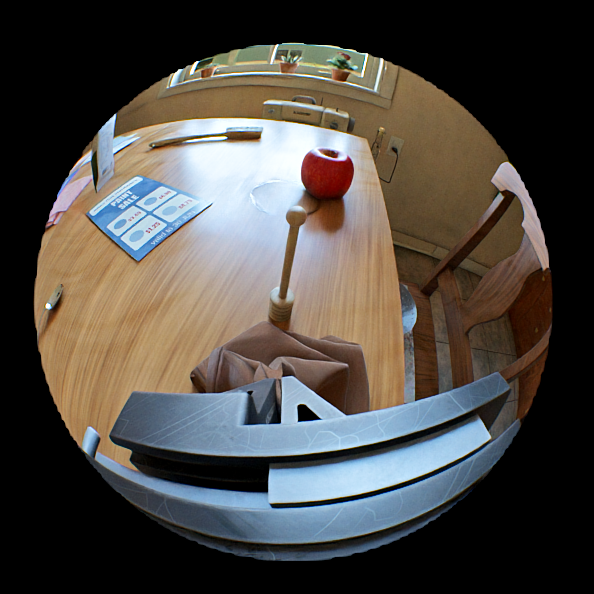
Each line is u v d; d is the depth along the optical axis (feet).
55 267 0.700
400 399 0.634
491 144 2.193
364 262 0.908
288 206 1.038
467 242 1.617
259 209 1.002
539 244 0.747
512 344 3.899
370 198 1.186
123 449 0.439
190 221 0.919
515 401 3.079
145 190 1.021
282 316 0.705
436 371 1.751
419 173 3.482
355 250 0.937
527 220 0.867
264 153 1.345
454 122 2.338
